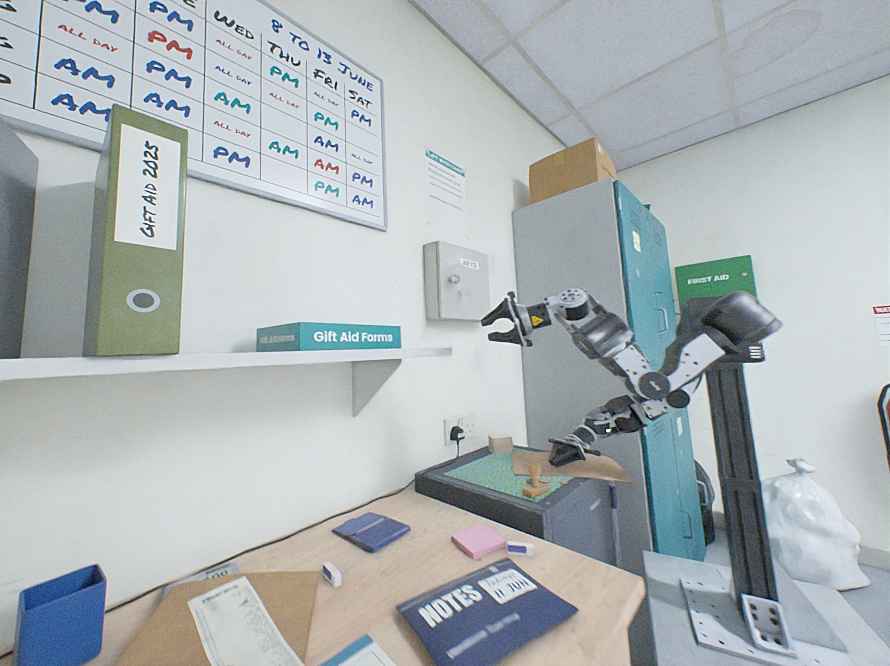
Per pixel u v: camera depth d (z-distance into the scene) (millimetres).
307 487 784
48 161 553
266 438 734
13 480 494
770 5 1287
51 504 516
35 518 505
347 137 955
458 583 532
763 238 1920
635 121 1916
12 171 465
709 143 2110
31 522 502
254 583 550
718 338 657
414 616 474
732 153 2032
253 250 757
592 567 586
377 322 972
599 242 1292
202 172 693
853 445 1665
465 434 1171
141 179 432
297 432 781
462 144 1362
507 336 791
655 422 1259
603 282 1274
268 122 801
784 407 1829
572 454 927
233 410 696
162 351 428
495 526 731
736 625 742
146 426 600
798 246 1825
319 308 852
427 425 1064
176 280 446
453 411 1155
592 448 1270
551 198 1435
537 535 727
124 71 624
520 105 1749
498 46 1409
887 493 1591
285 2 881
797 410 1796
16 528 492
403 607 494
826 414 1728
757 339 636
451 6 1242
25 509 499
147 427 601
